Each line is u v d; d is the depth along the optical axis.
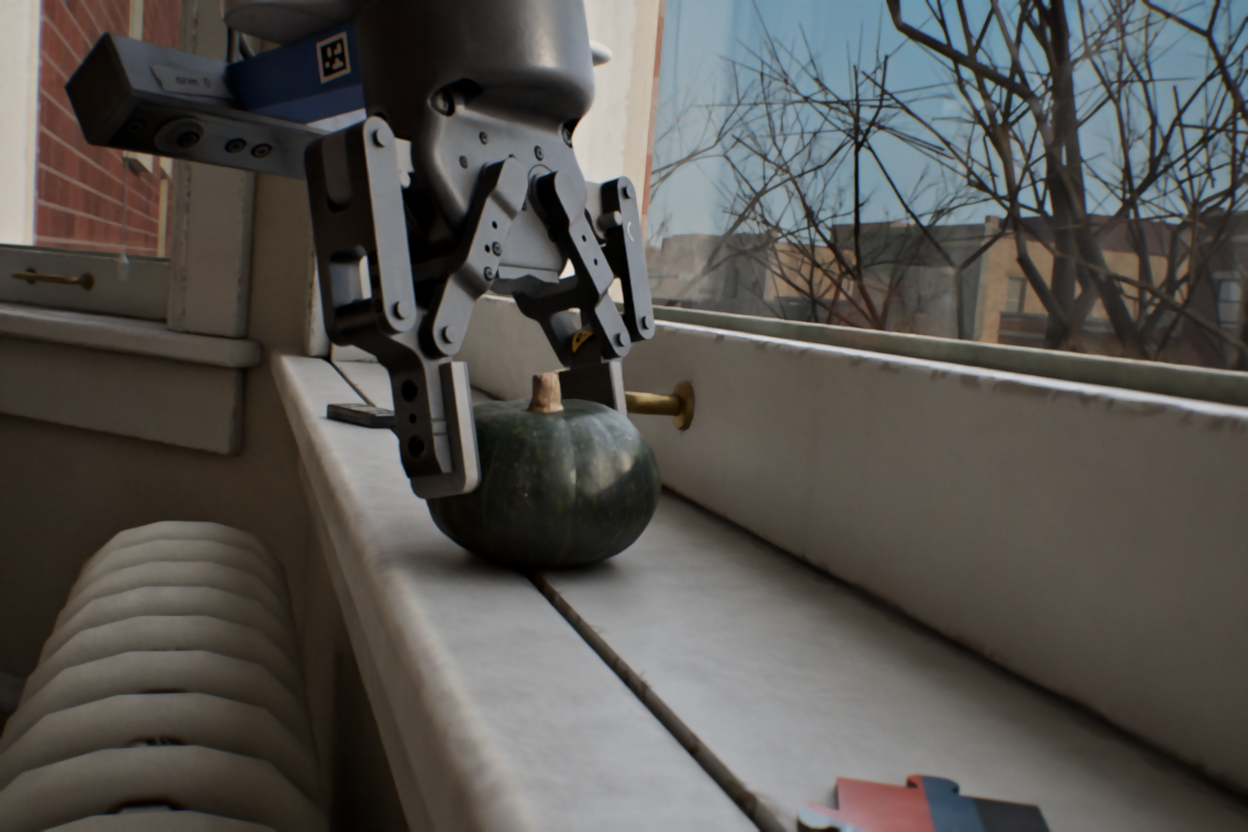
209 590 0.716
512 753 0.219
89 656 0.628
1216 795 0.231
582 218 0.391
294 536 1.269
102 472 1.399
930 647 0.313
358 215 0.320
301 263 1.243
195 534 0.877
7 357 1.437
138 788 0.464
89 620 0.686
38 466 1.450
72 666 0.627
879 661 0.297
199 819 0.425
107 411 1.363
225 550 0.833
